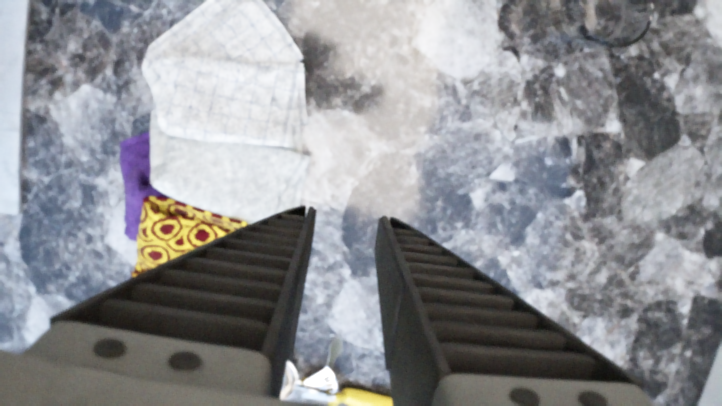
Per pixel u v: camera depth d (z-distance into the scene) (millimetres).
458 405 72
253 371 73
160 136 602
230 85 579
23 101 606
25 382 52
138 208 594
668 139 646
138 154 615
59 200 637
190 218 603
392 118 630
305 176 628
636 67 626
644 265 680
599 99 633
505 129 637
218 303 98
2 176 615
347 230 656
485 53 618
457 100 628
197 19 595
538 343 102
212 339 89
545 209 659
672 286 689
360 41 611
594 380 92
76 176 631
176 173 567
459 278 132
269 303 99
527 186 652
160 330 88
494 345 101
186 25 596
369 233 658
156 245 601
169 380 67
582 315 692
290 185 620
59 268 655
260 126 576
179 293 97
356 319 681
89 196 637
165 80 559
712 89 634
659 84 631
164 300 97
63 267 655
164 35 597
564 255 673
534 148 643
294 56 592
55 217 641
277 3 599
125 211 603
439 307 110
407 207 653
